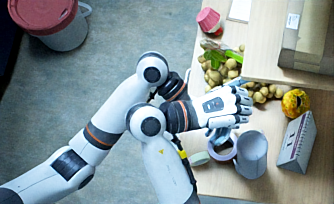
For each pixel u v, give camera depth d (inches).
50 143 81.20
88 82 84.34
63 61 85.48
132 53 85.92
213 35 47.54
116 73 84.82
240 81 32.19
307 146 41.60
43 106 83.07
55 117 82.51
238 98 30.88
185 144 44.38
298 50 27.58
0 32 78.18
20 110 82.87
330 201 42.89
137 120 27.90
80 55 85.81
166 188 30.50
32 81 84.39
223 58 41.19
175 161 30.23
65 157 35.99
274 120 45.04
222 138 37.99
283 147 43.45
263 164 37.77
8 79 84.50
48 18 77.38
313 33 27.91
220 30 47.16
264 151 34.58
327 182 43.38
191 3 88.79
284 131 44.74
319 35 27.88
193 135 44.63
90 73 84.82
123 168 79.98
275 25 31.12
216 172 43.64
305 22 28.10
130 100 34.50
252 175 40.00
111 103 34.90
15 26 82.50
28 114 82.66
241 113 31.39
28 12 77.69
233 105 30.78
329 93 45.81
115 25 87.50
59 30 77.35
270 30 31.02
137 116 27.92
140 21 87.73
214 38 47.45
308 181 43.40
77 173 36.01
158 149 29.09
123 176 79.59
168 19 87.85
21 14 77.57
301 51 27.57
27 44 86.42
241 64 42.28
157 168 29.73
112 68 85.09
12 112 82.76
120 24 87.56
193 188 32.20
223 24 47.89
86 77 84.61
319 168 43.74
